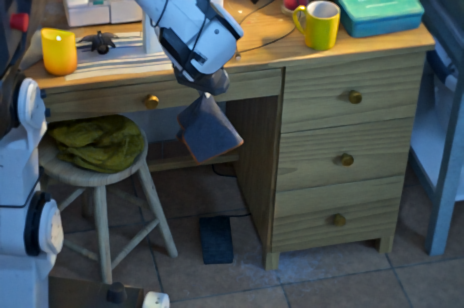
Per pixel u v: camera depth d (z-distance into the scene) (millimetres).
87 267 3245
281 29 2863
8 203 2367
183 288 3194
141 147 2897
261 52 2782
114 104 2735
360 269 3275
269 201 3094
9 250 2424
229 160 3396
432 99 3551
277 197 3059
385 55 2840
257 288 3204
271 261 3235
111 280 3028
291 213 3109
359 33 2833
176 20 1956
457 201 3517
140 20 2873
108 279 3016
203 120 2536
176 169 3589
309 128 2931
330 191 3092
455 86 3173
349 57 2805
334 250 3332
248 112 3205
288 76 2808
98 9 2808
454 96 3003
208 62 2016
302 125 2919
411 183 3575
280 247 3183
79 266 3247
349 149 3011
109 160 2837
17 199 2358
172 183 3537
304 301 3171
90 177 2860
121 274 3228
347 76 2852
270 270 3257
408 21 2857
